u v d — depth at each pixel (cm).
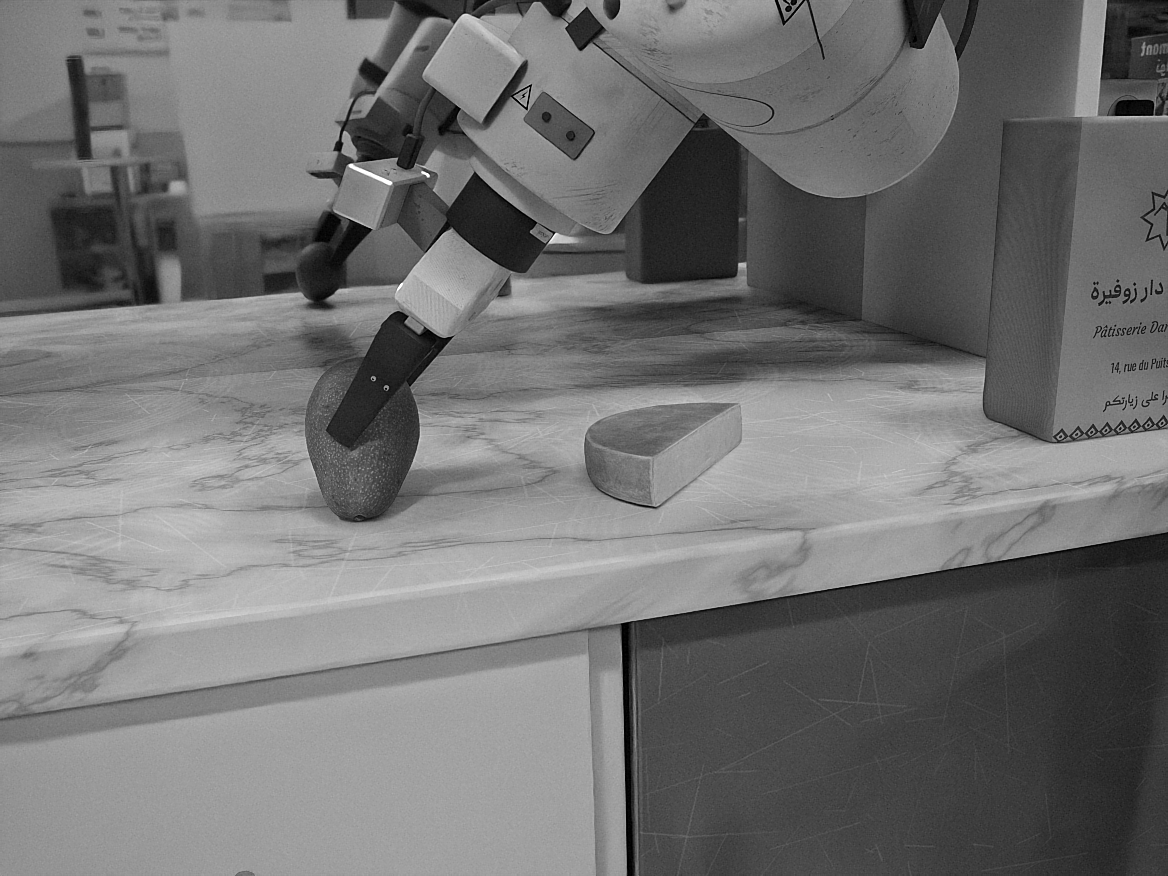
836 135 39.6
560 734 53.7
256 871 51.0
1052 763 65.2
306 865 51.7
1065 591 61.5
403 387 56.6
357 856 52.4
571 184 47.8
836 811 61.2
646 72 45.8
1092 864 69.1
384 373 50.5
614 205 49.8
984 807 64.6
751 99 34.9
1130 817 68.8
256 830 50.4
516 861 55.1
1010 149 64.6
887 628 58.5
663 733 56.2
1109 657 64.1
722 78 33.2
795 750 59.1
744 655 56.3
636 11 31.4
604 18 32.4
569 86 46.1
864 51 34.5
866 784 61.3
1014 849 66.5
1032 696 63.1
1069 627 62.4
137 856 49.0
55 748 46.5
